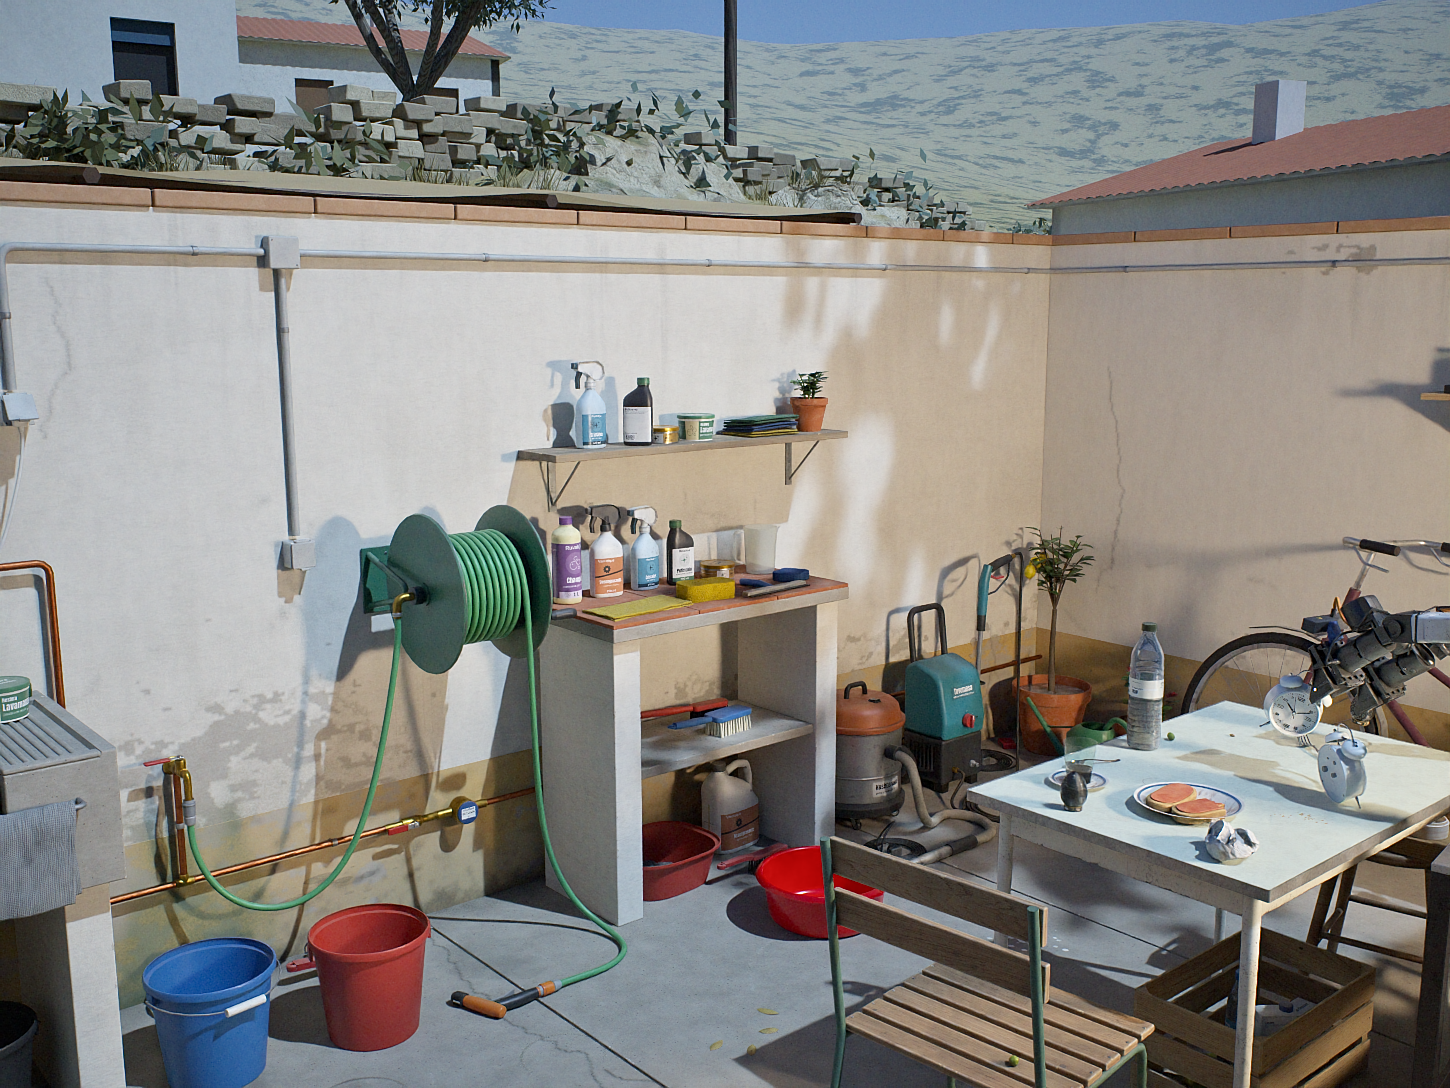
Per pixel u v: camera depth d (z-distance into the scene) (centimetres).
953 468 525.3
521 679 410.6
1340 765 272.6
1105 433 536.5
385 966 321.3
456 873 404.6
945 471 522.6
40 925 300.9
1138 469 527.1
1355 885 418.4
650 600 401.5
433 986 357.4
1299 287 471.1
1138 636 535.6
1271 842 256.8
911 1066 319.3
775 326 457.5
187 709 346.9
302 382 355.1
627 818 388.3
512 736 411.2
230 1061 307.4
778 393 462.3
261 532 353.2
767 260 451.5
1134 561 533.1
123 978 345.1
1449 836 337.8
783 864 408.7
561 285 401.7
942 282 507.6
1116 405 531.3
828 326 473.1
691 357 436.3
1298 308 472.2
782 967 367.3
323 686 369.9
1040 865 433.9
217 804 355.1
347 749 376.9
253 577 353.4
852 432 487.5
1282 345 478.1
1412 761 302.2
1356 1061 313.0
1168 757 305.3
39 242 311.1
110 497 328.2
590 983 358.8
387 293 367.0
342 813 378.2
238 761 357.3
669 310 428.3
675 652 448.0
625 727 383.5
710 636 456.8
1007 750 546.3
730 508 455.2
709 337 440.0
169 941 351.5
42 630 322.3
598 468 418.7
